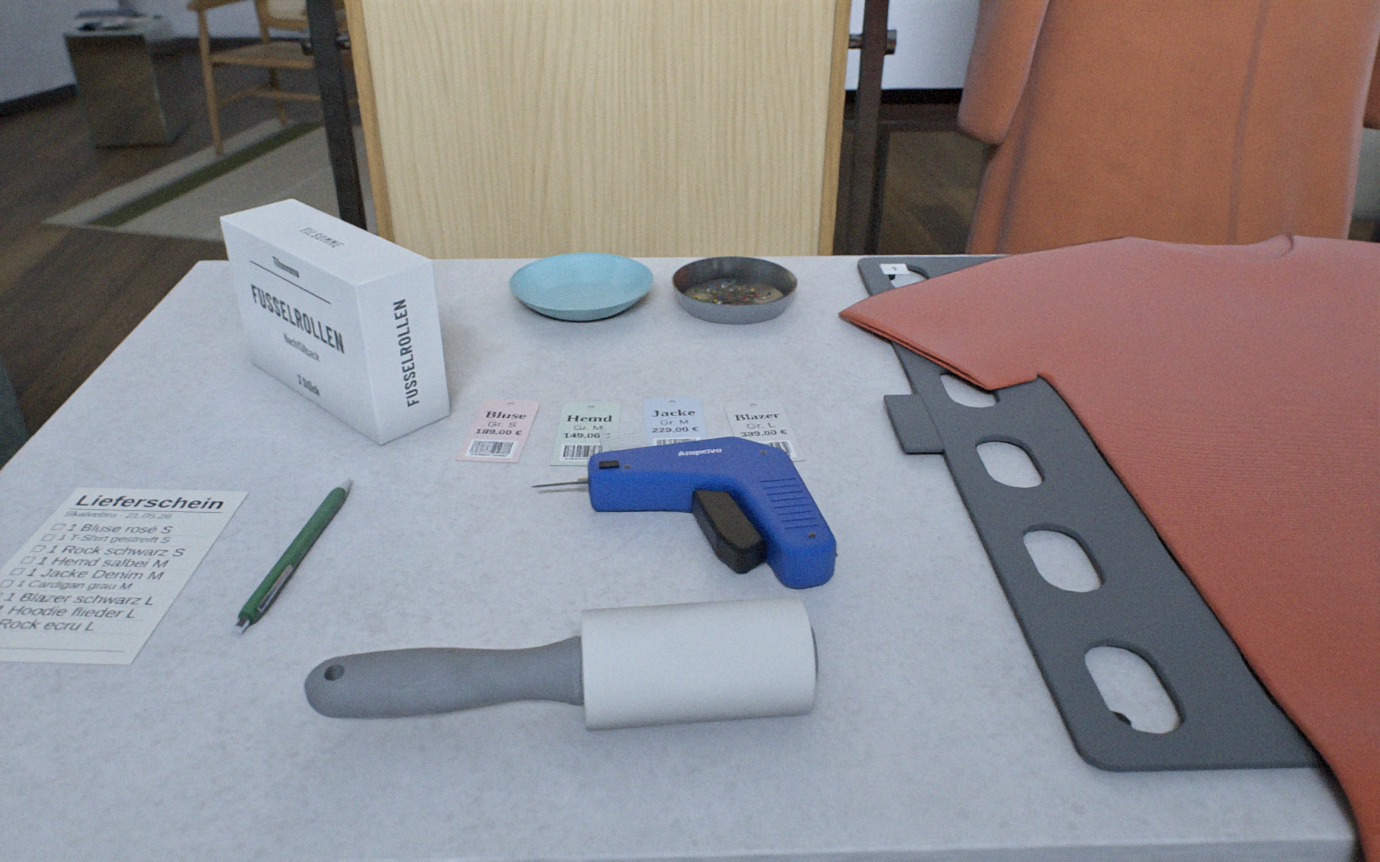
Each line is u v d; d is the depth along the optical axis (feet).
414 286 2.173
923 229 11.961
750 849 1.398
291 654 1.707
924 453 2.242
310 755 1.528
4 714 1.592
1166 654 1.682
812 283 3.020
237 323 2.769
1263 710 1.580
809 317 2.823
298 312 2.291
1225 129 3.825
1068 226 3.977
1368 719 1.543
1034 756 1.536
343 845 1.398
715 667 1.495
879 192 8.701
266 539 1.969
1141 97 3.784
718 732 1.571
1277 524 1.959
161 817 1.434
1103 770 1.515
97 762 1.515
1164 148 3.821
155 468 2.173
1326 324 2.706
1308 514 1.988
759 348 2.663
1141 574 1.855
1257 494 2.043
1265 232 3.915
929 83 5.514
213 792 1.471
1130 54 3.738
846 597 1.838
